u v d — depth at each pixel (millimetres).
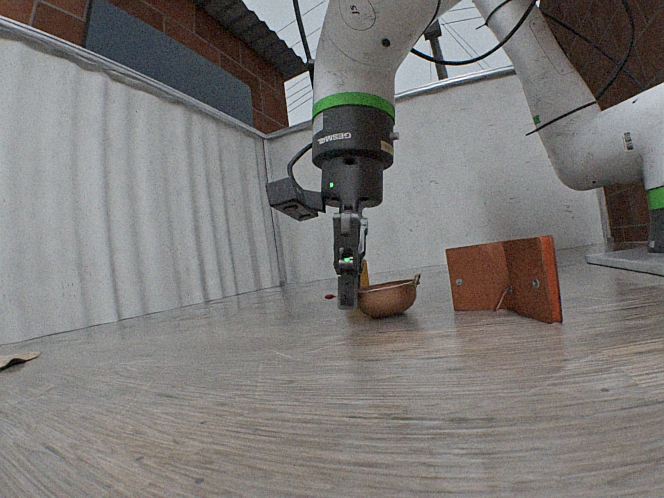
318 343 272
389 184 1222
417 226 1200
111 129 728
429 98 1157
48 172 567
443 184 1158
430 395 142
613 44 1243
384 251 1254
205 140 1066
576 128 474
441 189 1158
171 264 871
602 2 1187
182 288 907
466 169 1119
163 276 835
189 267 938
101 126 689
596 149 440
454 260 314
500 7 481
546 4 1899
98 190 677
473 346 201
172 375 222
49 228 565
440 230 1160
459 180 1140
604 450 76
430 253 1191
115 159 736
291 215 379
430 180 1165
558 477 72
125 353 313
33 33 480
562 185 999
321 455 106
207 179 1053
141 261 792
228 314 564
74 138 628
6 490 73
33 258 527
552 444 87
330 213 1324
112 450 113
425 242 1196
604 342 157
